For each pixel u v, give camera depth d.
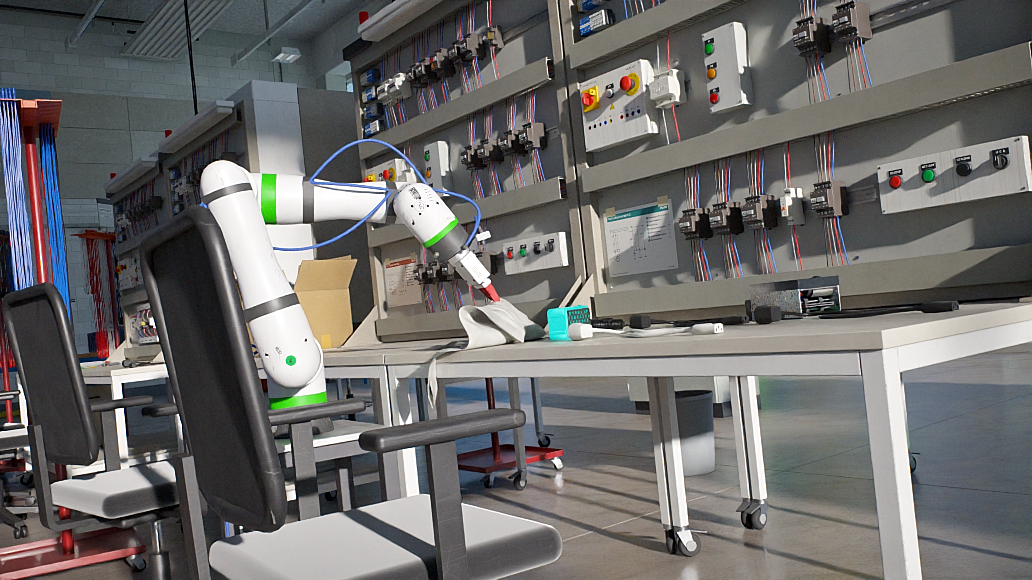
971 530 2.738
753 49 2.145
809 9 2.017
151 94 15.765
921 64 1.822
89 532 3.603
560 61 2.660
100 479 2.417
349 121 4.598
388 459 2.058
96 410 2.584
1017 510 2.906
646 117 2.375
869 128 1.922
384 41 3.425
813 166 2.038
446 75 3.147
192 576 1.316
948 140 1.789
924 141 1.828
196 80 16.277
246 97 4.345
